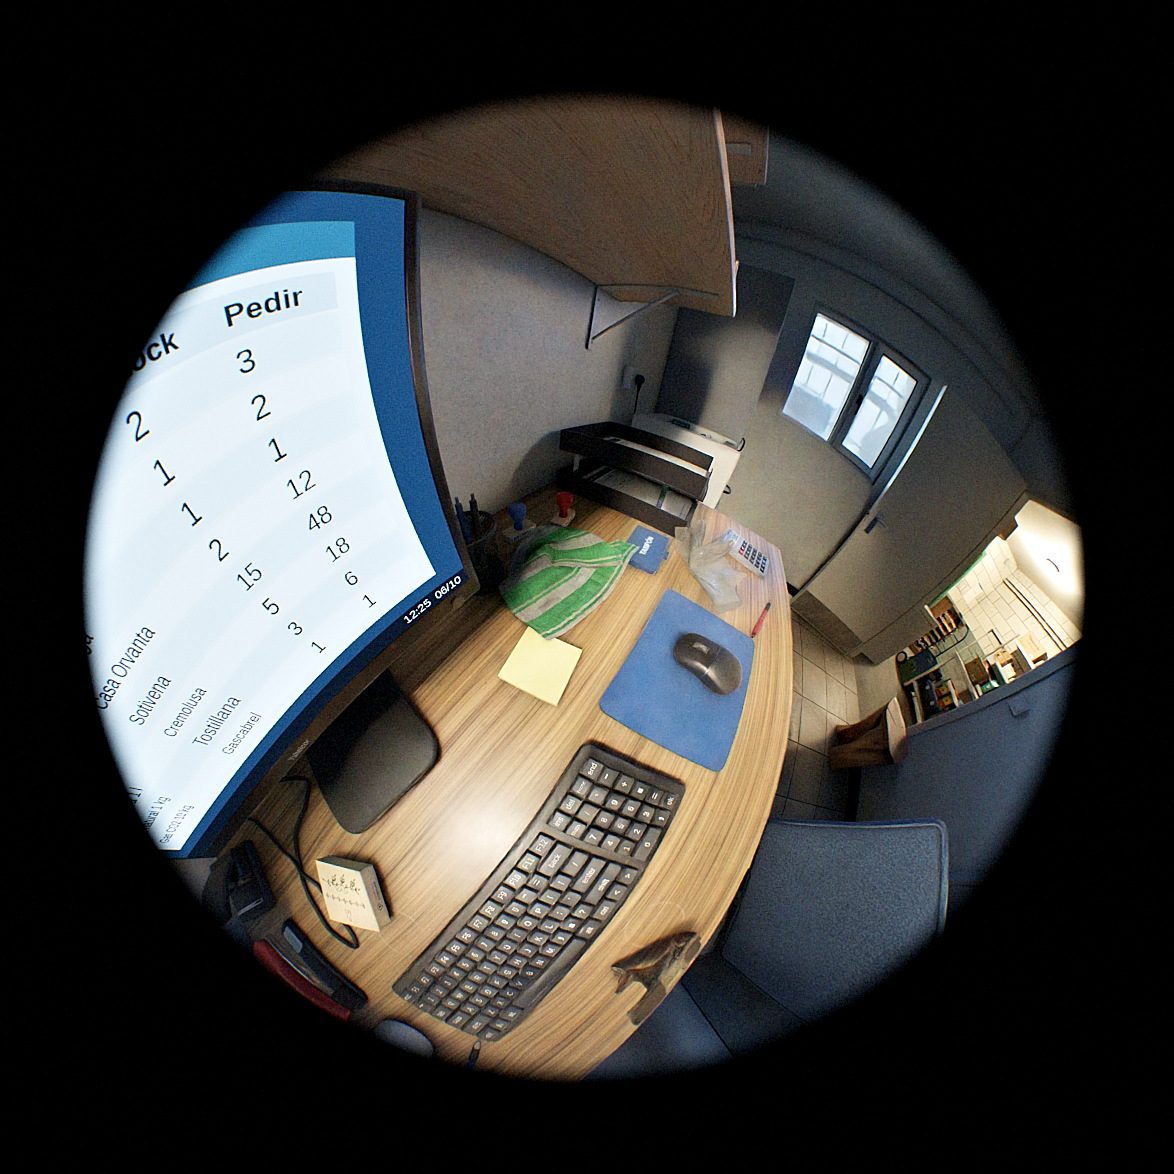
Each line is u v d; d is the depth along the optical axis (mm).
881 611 788
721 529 539
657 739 217
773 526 1357
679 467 366
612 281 192
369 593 109
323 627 82
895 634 812
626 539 443
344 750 128
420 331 50
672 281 152
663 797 163
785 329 441
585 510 493
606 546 374
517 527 390
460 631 277
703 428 764
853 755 481
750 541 532
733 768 191
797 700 928
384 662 137
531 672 249
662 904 79
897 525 525
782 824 214
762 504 1320
